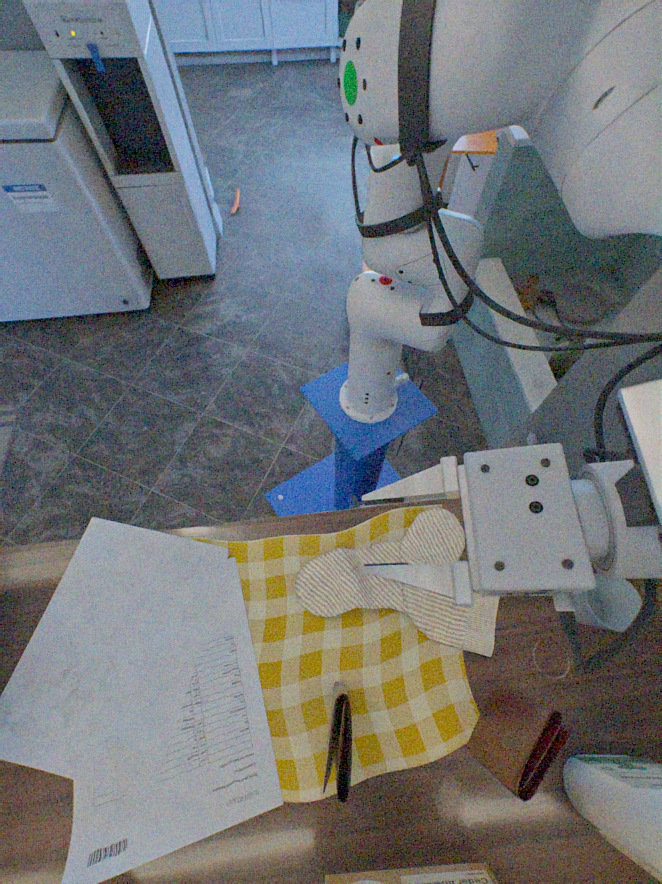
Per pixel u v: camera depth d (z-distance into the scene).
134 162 1.708
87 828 0.417
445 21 0.225
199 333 2.025
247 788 0.429
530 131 0.270
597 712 0.463
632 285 1.698
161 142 1.689
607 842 0.415
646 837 0.325
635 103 0.217
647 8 0.213
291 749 0.446
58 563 0.538
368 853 0.410
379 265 0.518
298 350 1.974
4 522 1.587
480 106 0.235
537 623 0.505
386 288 0.571
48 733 0.454
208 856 0.409
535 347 0.317
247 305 2.111
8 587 0.525
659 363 0.745
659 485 0.173
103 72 1.482
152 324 2.053
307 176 2.638
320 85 3.189
